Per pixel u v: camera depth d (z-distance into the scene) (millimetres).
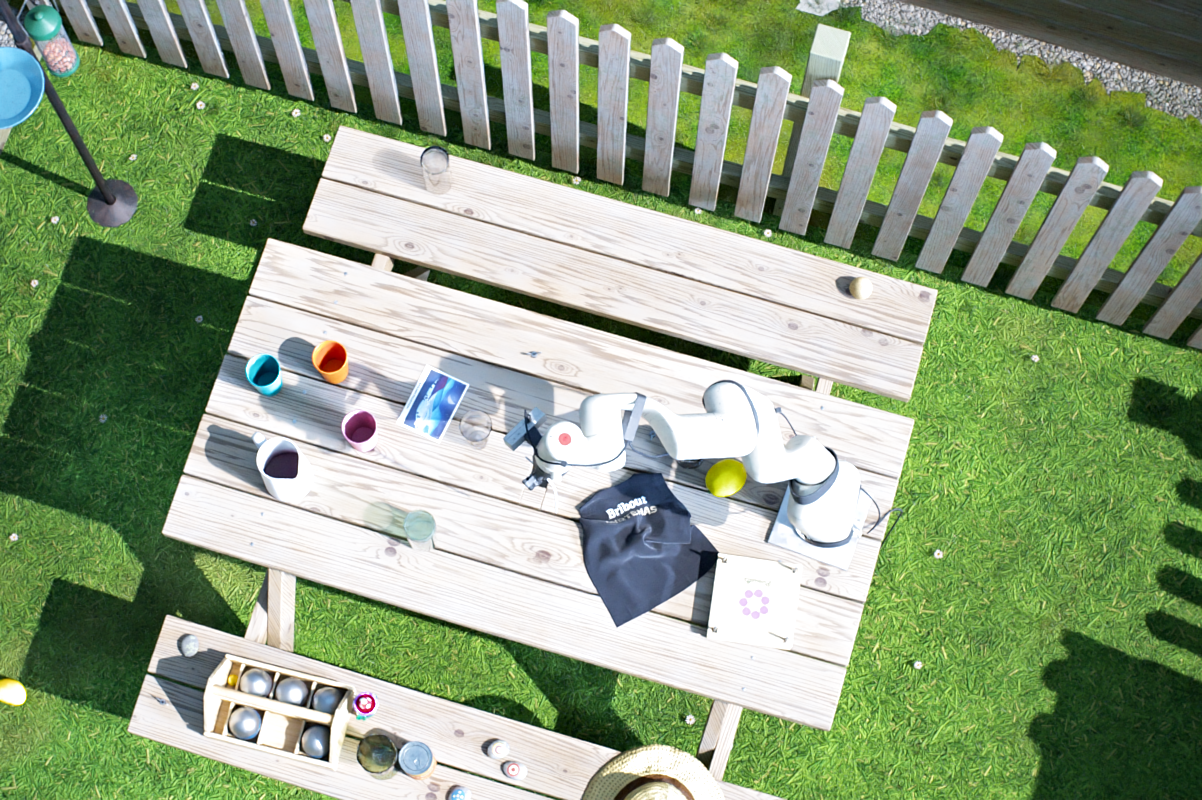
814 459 4071
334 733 4554
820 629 4501
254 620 4820
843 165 5577
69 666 5190
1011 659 5204
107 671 5187
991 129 4591
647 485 4586
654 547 4535
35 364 5413
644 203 5543
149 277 5481
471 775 4688
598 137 5246
